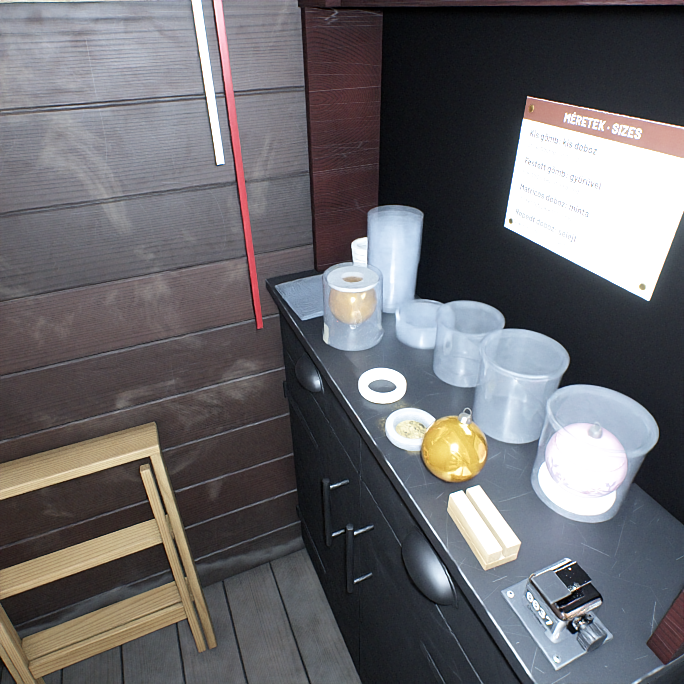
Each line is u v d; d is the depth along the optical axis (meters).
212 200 0.838
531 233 0.585
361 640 1.009
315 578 1.395
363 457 0.709
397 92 0.785
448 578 0.527
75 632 1.089
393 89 0.794
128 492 1.091
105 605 1.249
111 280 0.845
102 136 0.728
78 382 0.912
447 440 0.497
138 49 0.691
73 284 0.819
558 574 0.390
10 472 0.905
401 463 0.563
